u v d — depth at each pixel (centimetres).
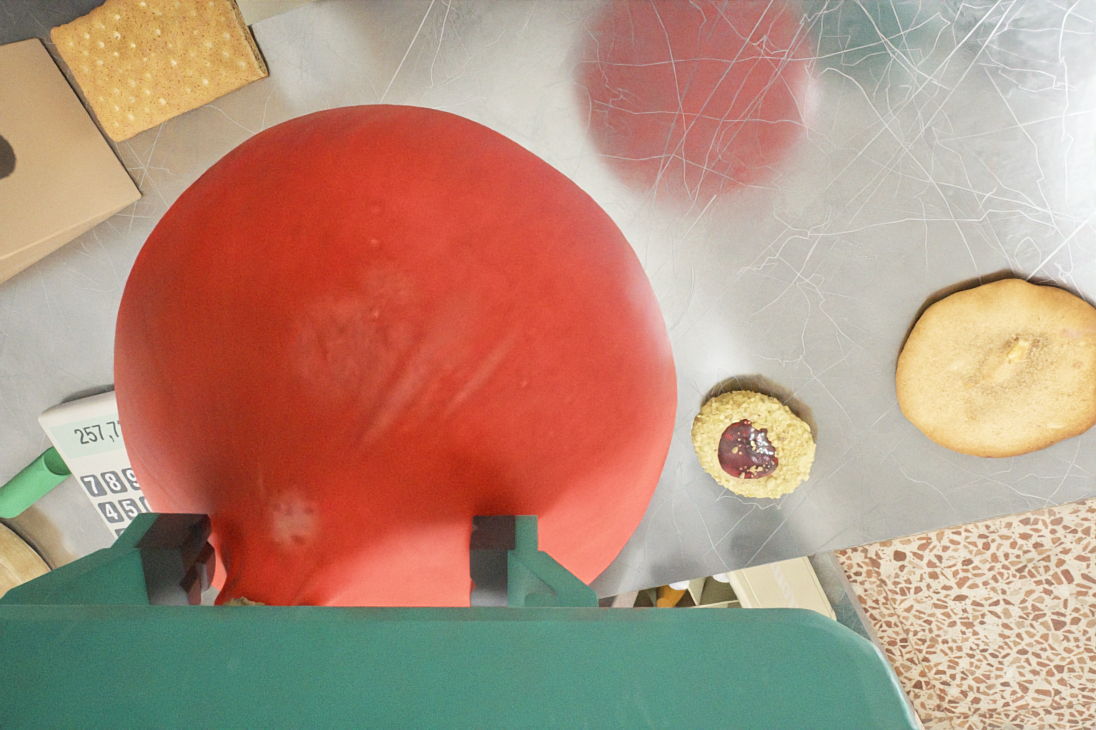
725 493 48.8
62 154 49.1
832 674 13.7
